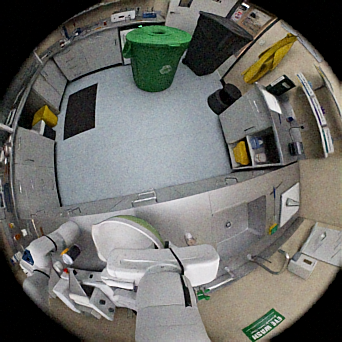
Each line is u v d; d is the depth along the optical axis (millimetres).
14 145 284
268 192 644
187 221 533
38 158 709
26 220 303
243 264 610
